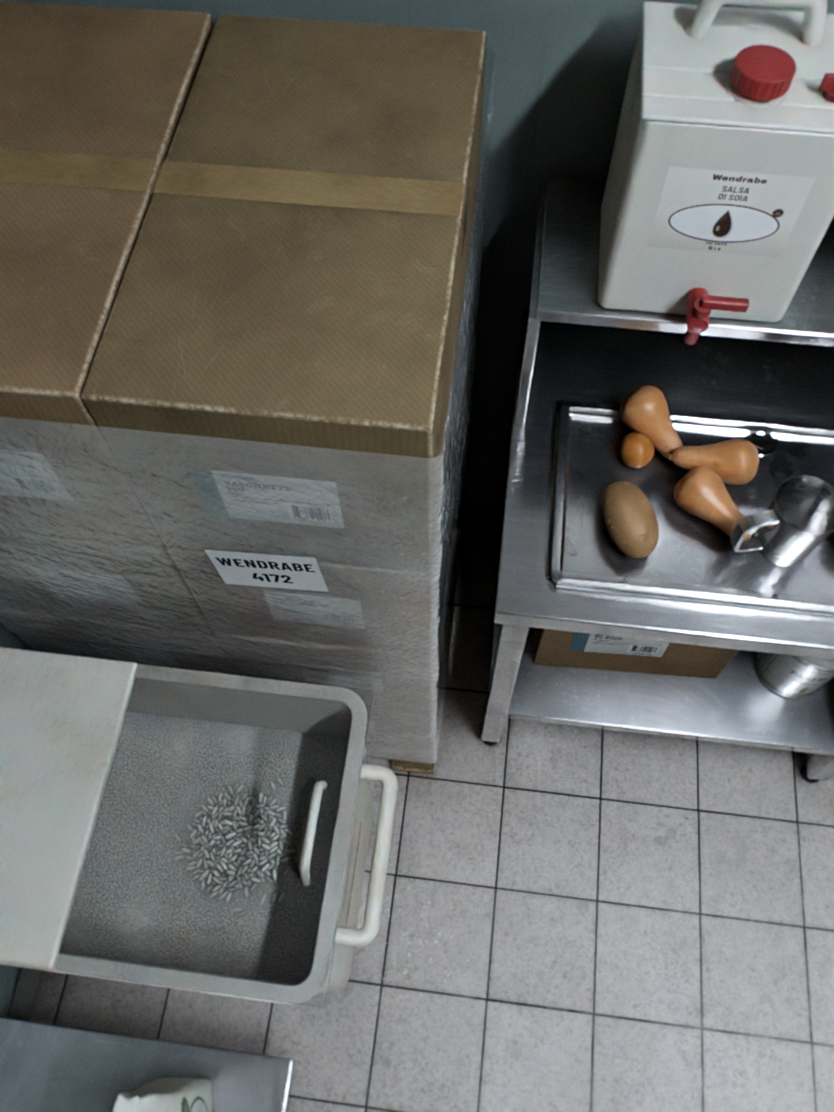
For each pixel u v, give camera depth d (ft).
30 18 3.505
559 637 5.351
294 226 2.973
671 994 5.560
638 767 6.204
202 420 2.699
